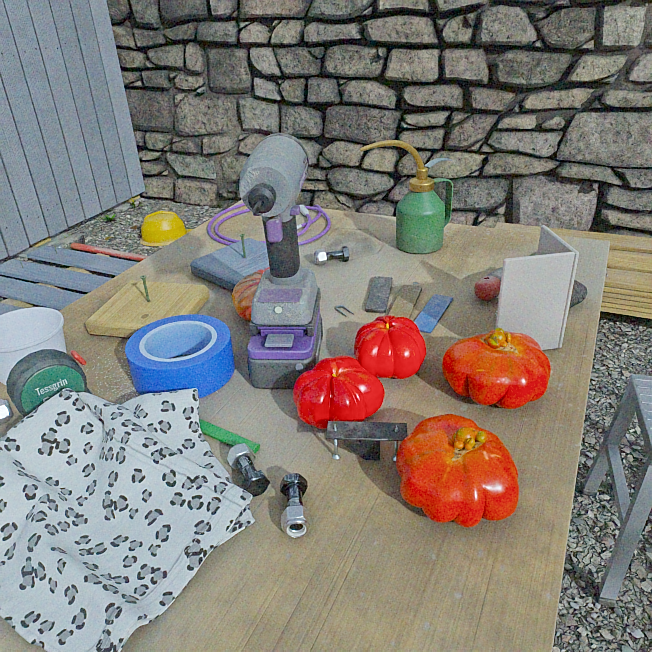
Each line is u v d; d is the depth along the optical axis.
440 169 2.914
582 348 0.721
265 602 0.452
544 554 0.477
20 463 0.544
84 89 3.177
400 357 0.653
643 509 1.186
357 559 0.480
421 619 0.434
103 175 3.398
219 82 3.201
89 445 0.573
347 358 0.628
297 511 0.496
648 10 2.319
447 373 0.641
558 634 1.244
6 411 0.640
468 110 2.778
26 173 2.950
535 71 2.535
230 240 1.052
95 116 3.274
